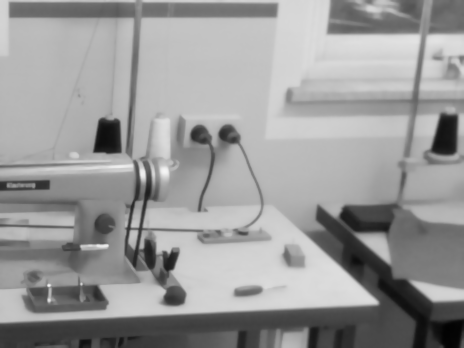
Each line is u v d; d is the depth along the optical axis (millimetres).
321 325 2386
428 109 2970
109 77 2782
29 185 2395
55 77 2756
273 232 2736
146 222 2598
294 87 2876
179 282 2455
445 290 2474
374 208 2810
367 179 2999
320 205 2915
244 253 2613
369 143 2968
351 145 2960
